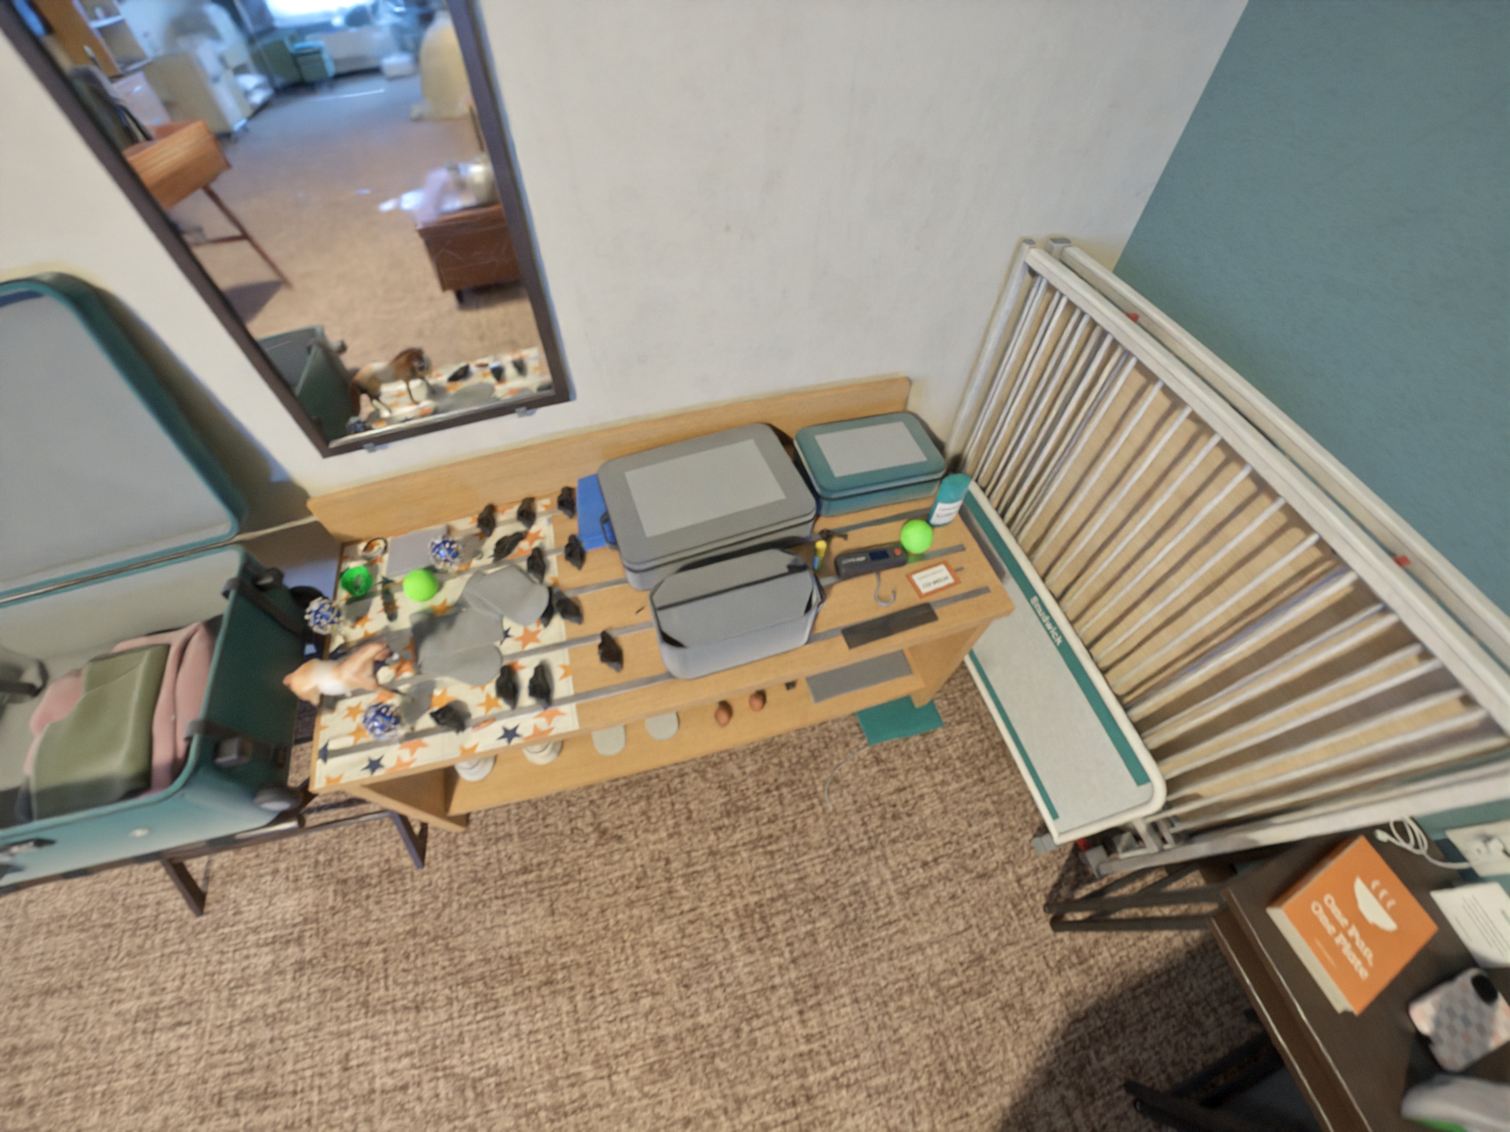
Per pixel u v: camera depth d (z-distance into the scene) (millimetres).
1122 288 844
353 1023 965
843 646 916
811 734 1350
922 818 1230
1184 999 991
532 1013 996
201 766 618
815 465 1037
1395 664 563
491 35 534
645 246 794
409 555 993
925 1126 891
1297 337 756
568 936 1083
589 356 922
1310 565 644
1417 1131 484
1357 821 577
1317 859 663
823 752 1324
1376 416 679
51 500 710
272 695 789
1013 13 638
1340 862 637
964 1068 944
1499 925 561
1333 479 607
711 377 1034
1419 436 634
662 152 691
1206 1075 828
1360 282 656
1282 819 729
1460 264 549
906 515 1074
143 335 650
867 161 769
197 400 747
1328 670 643
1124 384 878
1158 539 884
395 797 937
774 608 816
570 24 547
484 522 1034
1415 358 618
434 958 1045
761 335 987
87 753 718
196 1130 841
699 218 781
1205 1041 945
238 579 769
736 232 814
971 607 958
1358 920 595
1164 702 934
